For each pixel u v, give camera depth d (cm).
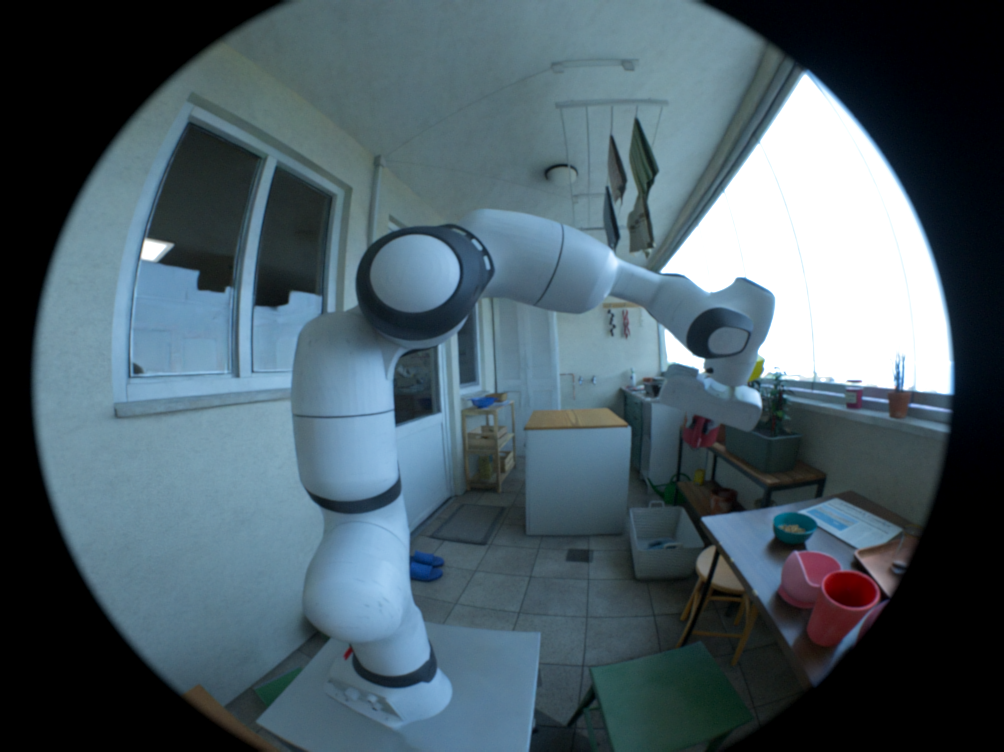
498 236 29.1
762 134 81.5
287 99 77.2
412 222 196.3
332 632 19.7
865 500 45.3
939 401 26.1
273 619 75.9
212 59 35.1
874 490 47.1
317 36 51.2
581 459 183.5
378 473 28.9
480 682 36.7
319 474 26.3
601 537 179.5
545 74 89.2
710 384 49.1
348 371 27.1
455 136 136.5
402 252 21.9
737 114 86.5
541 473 188.6
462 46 71.8
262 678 57.5
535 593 130.3
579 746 42.6
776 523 50.9
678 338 41.4
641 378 383.4
